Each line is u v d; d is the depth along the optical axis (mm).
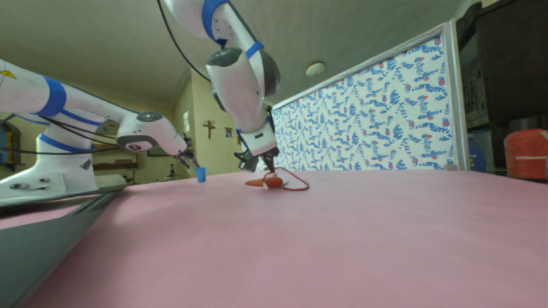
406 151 644
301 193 358
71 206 414
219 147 2127
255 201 317
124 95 2395
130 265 131
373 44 1724
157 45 1510
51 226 164
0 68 251
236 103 229
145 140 439
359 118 774
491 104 737
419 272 100
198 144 1883
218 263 125
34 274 83
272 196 350
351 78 794
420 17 1420
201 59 1753
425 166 603
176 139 518
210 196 406
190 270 119
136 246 164
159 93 2456
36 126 1764
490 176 387
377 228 163
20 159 1662
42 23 1211
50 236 136
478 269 99
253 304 86
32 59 1565
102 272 125
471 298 80
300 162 1070
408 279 95
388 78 679
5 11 1106
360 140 775
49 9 1115
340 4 1241
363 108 759
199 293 97
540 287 83
